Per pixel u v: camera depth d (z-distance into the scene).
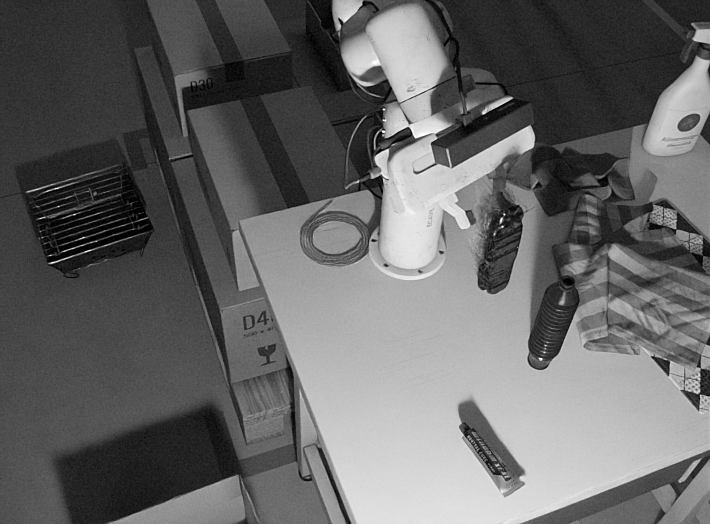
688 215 1.402
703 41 1.318
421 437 1.107
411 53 0.905
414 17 0.901
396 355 1.191
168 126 2.126
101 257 2.323
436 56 0.912
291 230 1.341
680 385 1.173
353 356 1.187
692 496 1.681
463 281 1.286
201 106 2.047
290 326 1.217
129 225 2.436
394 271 1.277
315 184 1.723
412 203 0.921
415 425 1.118
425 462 1.083
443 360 1.189
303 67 2.311
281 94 1.913
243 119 1.850
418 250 1.251
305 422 1.757
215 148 1.783
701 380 1.180
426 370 1.177
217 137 1.807
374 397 1.144
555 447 1.104
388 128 1.088
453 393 1.154
